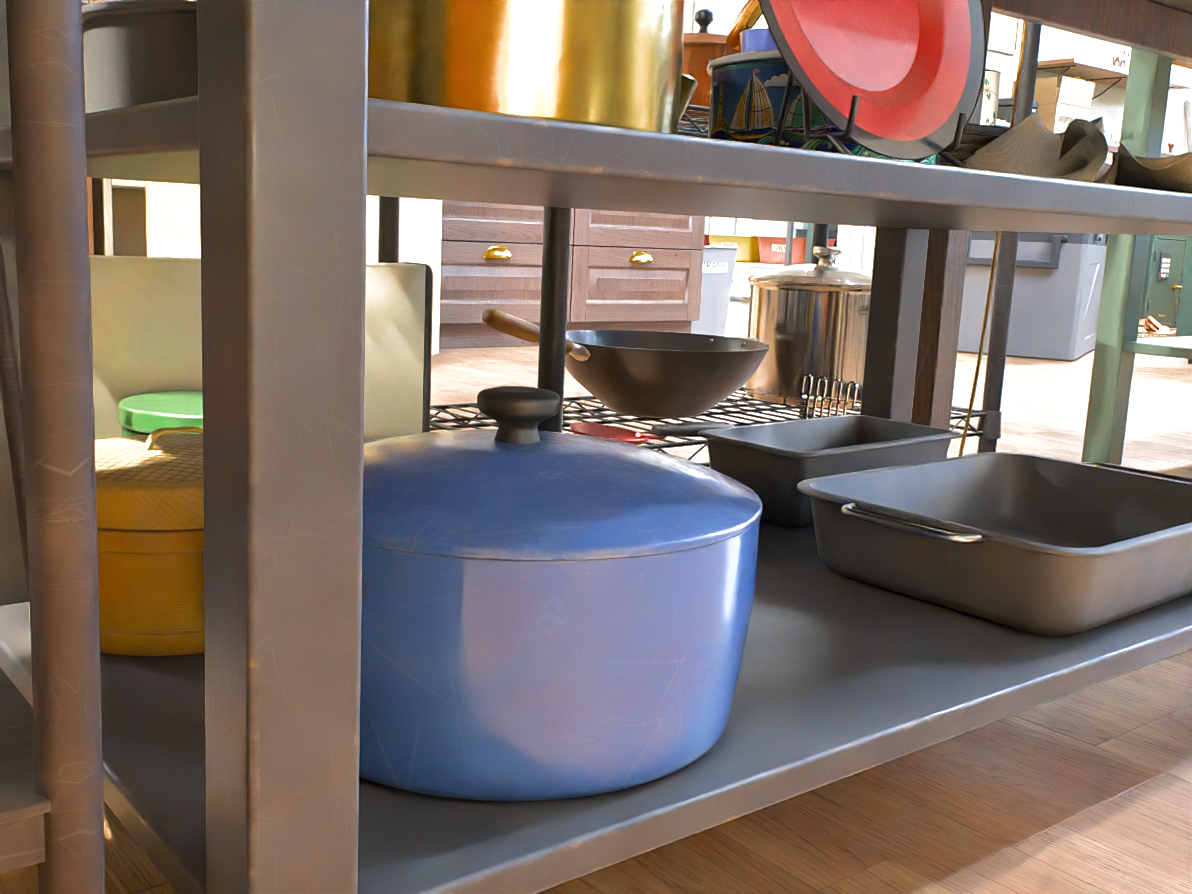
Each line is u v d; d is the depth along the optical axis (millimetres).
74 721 329
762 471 1033
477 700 489
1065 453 2222
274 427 366
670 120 536
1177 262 6427
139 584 656
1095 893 690
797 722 610
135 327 1021
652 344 1654
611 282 3942
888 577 837
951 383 1345
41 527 319
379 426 1183
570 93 483
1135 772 855
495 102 473
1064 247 4109
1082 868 718
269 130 350
